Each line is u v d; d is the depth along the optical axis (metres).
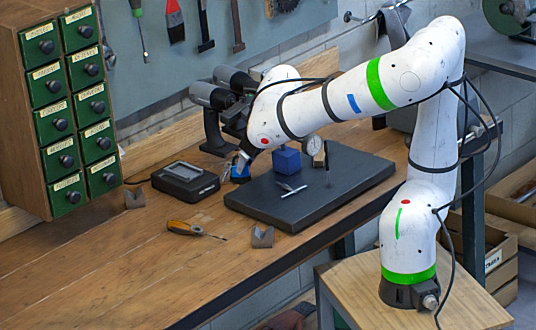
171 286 3.107
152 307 3.033
